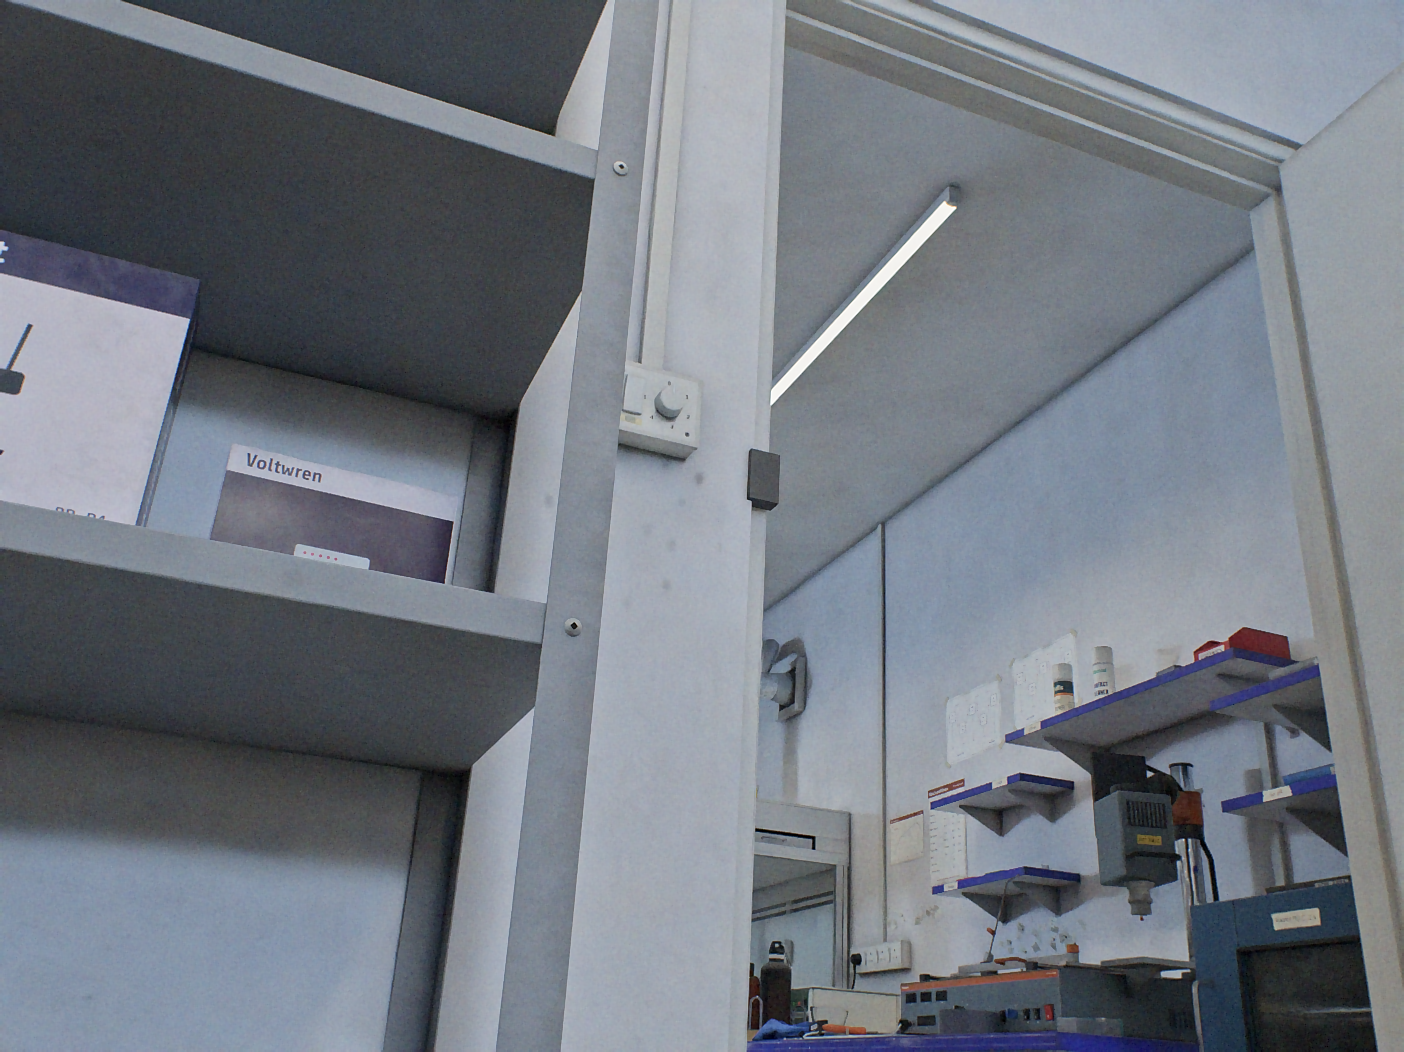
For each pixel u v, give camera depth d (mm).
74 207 978
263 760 1058
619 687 1203
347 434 1193
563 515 800
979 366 3618
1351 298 1770
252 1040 979
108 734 1021
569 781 738
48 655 846
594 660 772
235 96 855
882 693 4357
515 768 1136
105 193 960
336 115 867
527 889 706
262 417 1168
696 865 1167
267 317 1105
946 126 2743
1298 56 2057
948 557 4141
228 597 720
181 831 1015
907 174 2892
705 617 1266
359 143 891
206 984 982
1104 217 2989
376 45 1284
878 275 3185
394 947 1043
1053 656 3492
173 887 998
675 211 1444
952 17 1781
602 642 1213
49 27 808
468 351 1138
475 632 753
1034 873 3153
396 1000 1025
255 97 855
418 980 1037
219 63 830
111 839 994
